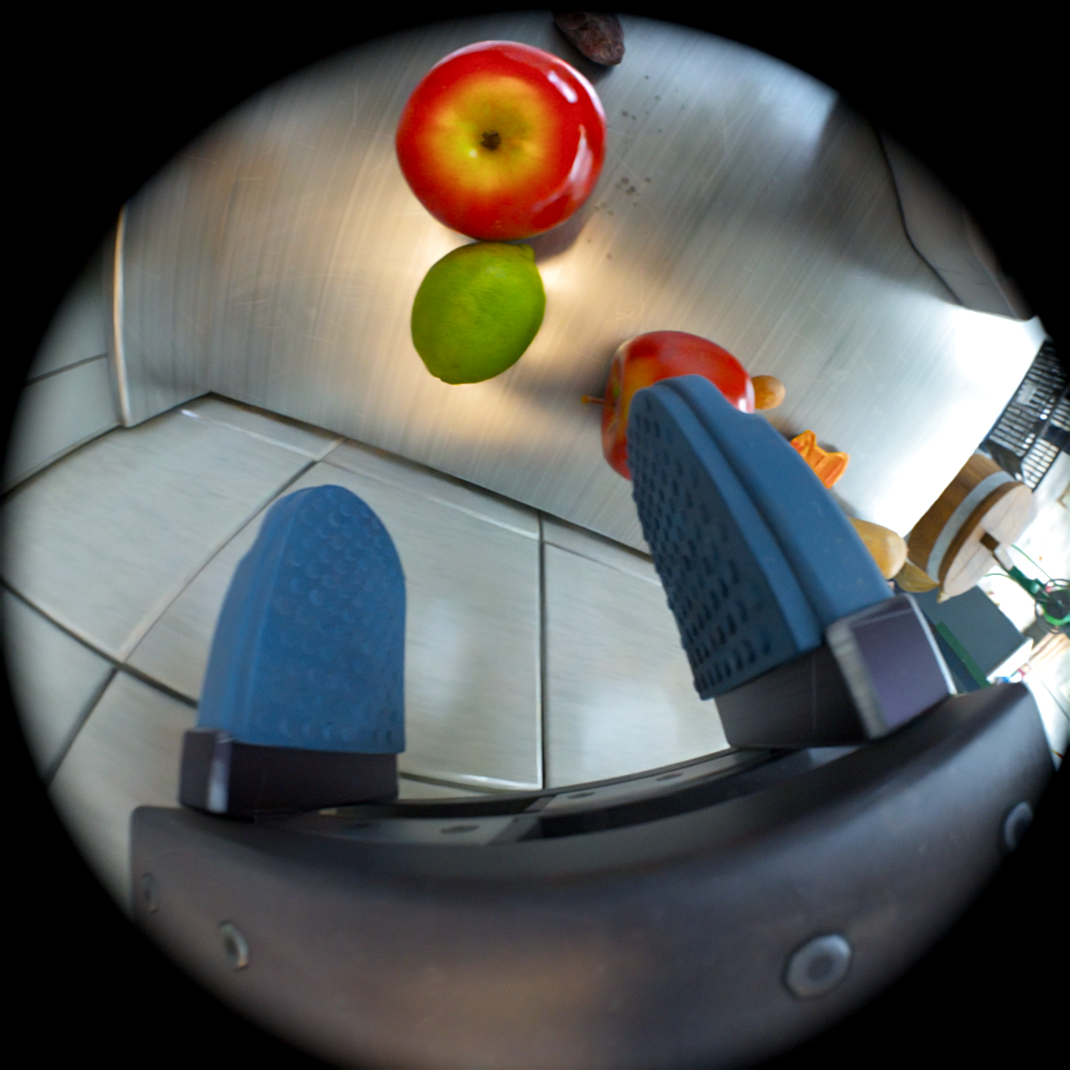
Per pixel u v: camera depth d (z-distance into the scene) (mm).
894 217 88
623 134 90
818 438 190
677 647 200
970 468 431
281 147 74
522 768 106
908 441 183
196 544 101
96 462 88
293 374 158
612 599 207
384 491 183
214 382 151
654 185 106
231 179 76
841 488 215
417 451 197
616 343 160
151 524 92
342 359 157
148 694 60
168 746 55
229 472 134
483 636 142
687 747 144
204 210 75
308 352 152
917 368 147
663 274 136
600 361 167
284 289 127
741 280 134
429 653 124
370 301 139
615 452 141
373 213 110
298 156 81
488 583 168
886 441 186
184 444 129
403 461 216
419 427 188
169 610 79
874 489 214
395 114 77
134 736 50
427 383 171
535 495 220
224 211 87
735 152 89
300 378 161
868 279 118
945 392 153
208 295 113
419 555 160
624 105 79
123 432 107
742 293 138
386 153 90
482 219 82
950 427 170
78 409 71
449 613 143
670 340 114
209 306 118
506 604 163
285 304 132
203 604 88
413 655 120
